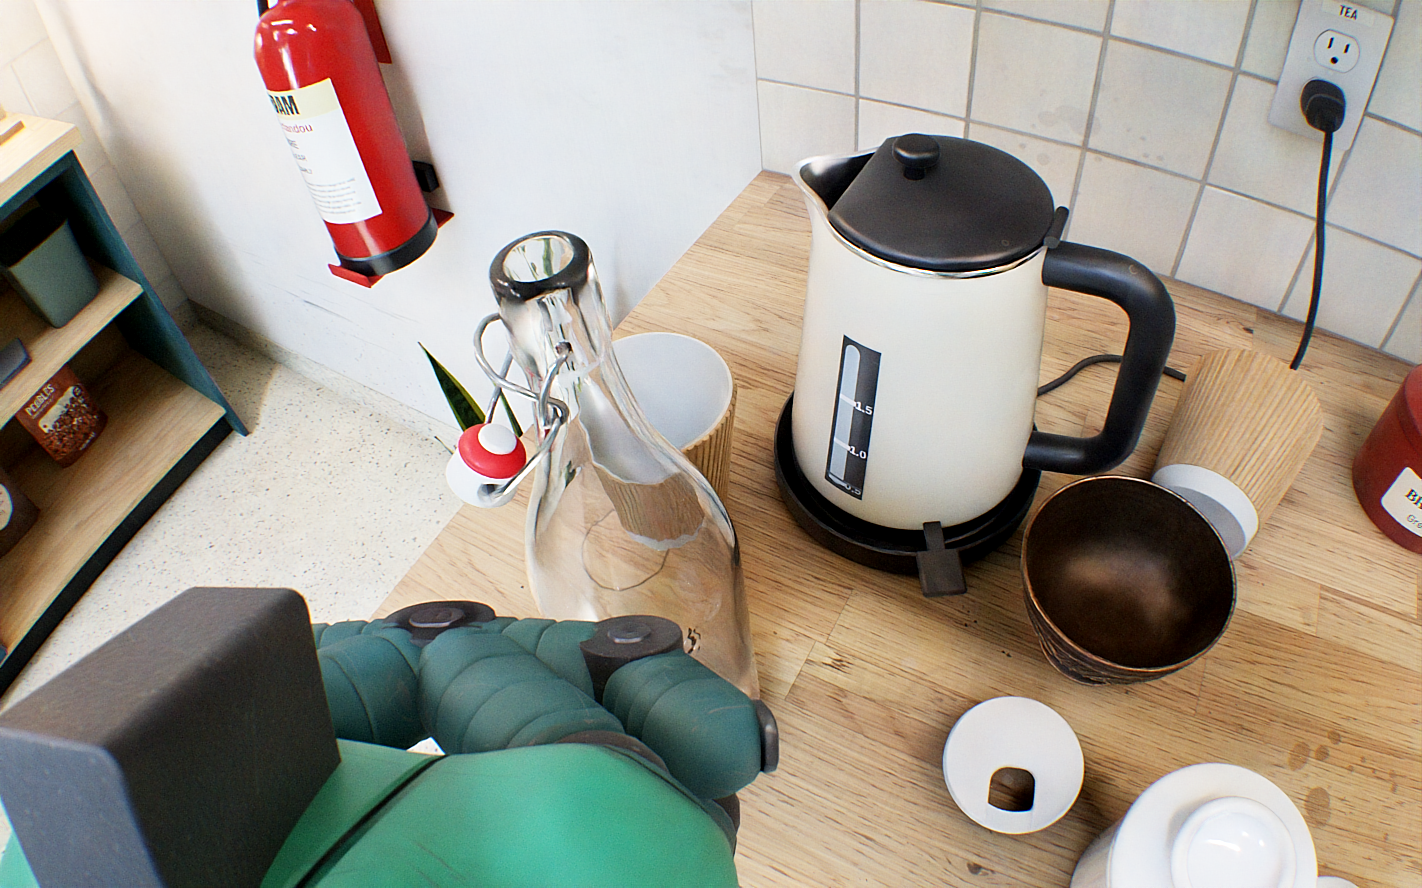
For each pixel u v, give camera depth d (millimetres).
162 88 1340
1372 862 333
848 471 465
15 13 1355
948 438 426
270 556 1627
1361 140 486
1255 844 282
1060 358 608
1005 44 593
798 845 391
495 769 72
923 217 369
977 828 388
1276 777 379
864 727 432
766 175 805
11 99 1439
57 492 1638
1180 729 409
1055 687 436
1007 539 505
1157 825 298
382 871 56
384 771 70
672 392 523
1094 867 327
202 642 54
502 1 815
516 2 808
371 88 903
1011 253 356
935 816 394
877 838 390
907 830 391
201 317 2188
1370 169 496
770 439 575
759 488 548
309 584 1575
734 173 844
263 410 1936
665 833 72
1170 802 304
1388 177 490
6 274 1341
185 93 1305
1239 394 453
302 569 1601
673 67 780
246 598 64
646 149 878
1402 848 333
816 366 447
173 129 1436
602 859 65
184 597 64
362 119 907
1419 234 502
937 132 682
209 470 1809
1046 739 394
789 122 752
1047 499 424
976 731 401
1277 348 600
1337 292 578
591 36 798
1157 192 614
